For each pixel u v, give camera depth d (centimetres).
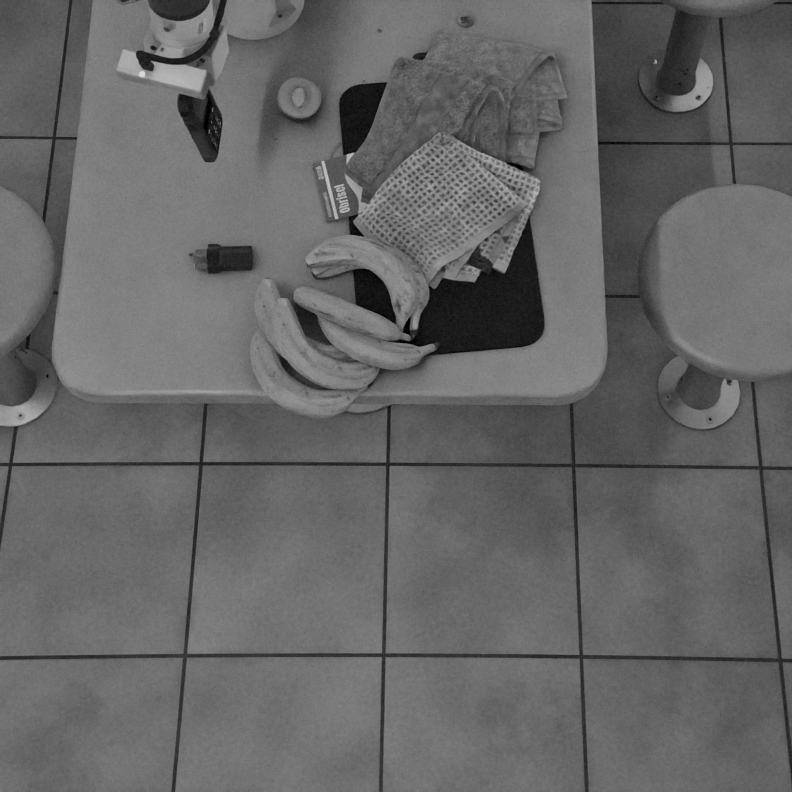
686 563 255.3
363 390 187.1
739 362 222.2
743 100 293.6
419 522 257.8
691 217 232.4
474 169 193.6
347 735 243.3
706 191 234.2
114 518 257.9
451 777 240.8
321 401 184.6
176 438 263.9
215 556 255.2
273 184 200.0
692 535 257.3
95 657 248.3
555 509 259.0
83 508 258.6
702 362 222.8
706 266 229.1
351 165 198.5
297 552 255.6
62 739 243.1
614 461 262.6
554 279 194.4
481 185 194.4
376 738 243.2
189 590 252.8
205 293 193.3
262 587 253.1
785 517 258.8
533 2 212.5
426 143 193.4
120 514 258.2
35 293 226.1
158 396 188.1
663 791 240.3
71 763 241.6
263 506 258.9
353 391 186.7
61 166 286.5
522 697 245.9
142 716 244.5
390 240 193.6
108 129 203.3
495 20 211.2
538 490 260.3
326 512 258.5
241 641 249.4
